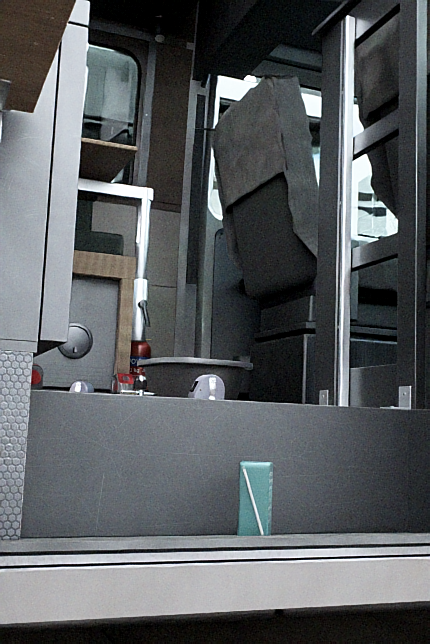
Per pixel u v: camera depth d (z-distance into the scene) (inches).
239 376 77.15
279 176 98.90
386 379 59.03
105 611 36.12
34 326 40.29
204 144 121.50
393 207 79.58
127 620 48.21
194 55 119.48
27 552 36.16
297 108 98.34
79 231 87.64
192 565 37.78
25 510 44.23
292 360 99.44
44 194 41.25
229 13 105.66
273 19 100.64
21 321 40.07
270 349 106.04
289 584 39.61
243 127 105.48
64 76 43.40
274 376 104.10
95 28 113.43
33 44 33.24
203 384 60.32
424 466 52.29
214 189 223.78
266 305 112.36
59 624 46.68
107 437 46.45
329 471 51.75
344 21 68.49
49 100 41.93
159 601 37.08
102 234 88.60
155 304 114.71
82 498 45.50
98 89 149.44
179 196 117.67
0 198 40.37
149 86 116.26
